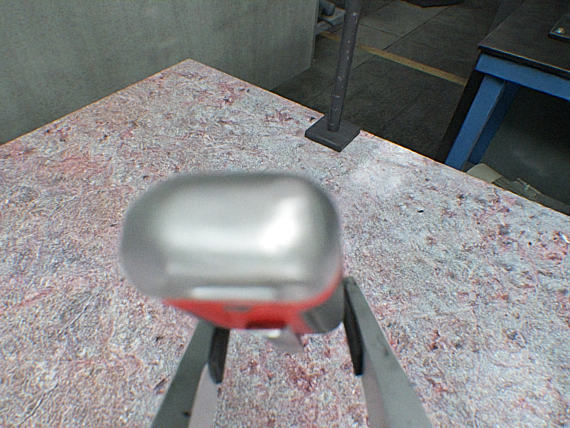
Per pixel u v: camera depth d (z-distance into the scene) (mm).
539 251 408
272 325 62
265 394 295
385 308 352
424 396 299
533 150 1313
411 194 461
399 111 2019
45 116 1208
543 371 318
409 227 423
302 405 291
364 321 99
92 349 313
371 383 85
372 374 83
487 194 467
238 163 486
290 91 2112
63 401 285
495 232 424
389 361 85
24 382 293
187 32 1482
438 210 444
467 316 350
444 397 300
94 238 393
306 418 285
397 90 2174
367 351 88
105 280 359
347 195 454
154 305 343
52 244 385
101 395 289
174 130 530
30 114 1169
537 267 393
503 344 333
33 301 341
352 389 301
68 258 374
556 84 655
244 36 1743
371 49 2542
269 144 517
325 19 2326
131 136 516
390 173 486
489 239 416
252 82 1953
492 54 691
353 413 289
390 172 488
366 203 446
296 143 521
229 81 632
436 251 401
